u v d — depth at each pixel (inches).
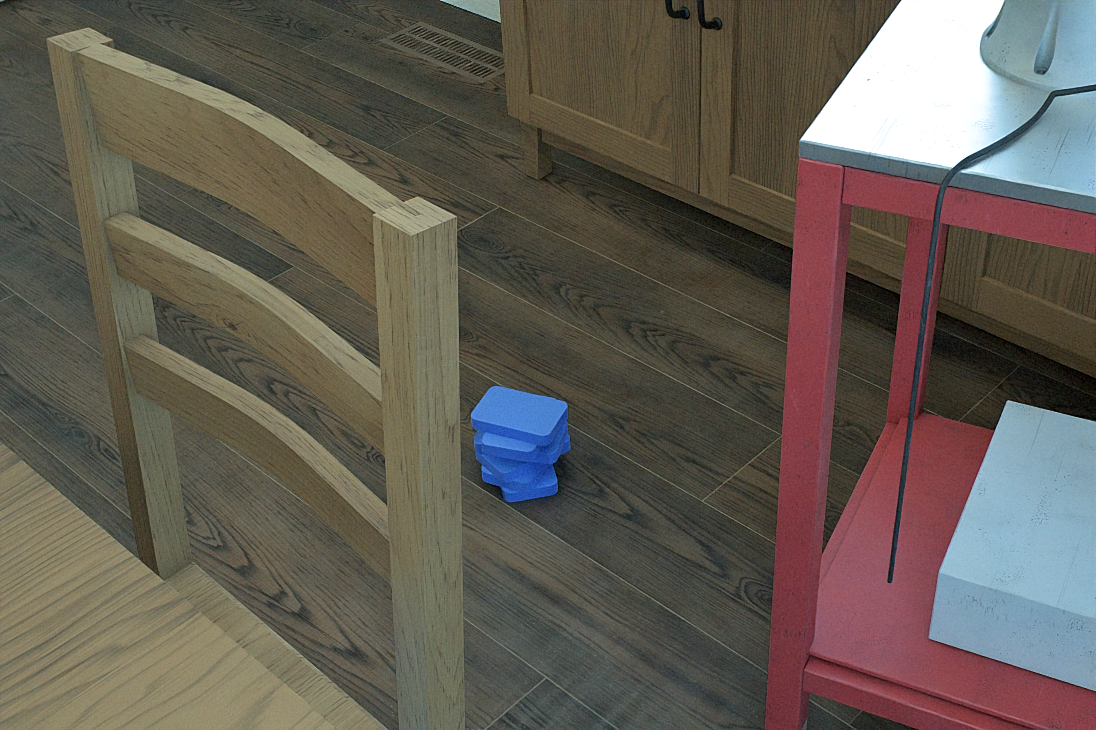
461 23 129.07
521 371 88.47
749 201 90.64
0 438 86.05
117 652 32.37
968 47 48.74
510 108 103.23
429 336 33.37
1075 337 77.99
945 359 87.15
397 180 107.65
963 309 83.95
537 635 71.53
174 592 33.75
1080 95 45.65
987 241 79.16
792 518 53.80
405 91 119.11
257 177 37.18
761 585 73.37
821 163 44.52
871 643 58.75
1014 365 86.34
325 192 34.30
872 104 45.93
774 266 96.00
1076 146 43.18
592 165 107.85
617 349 89.75
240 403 42.74
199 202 106.67
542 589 73.97
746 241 98.56
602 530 77.13
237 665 31.88
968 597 56.38
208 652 32.23
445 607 38.27
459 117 115.00
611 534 76.85
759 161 88.81
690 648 70.34
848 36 79.52
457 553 37.66
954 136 44.04
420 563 36.85
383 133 113.57
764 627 71.14
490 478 79.17
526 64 99.64
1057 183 41.58
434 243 32.20
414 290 32.36
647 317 92.21
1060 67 45.69
